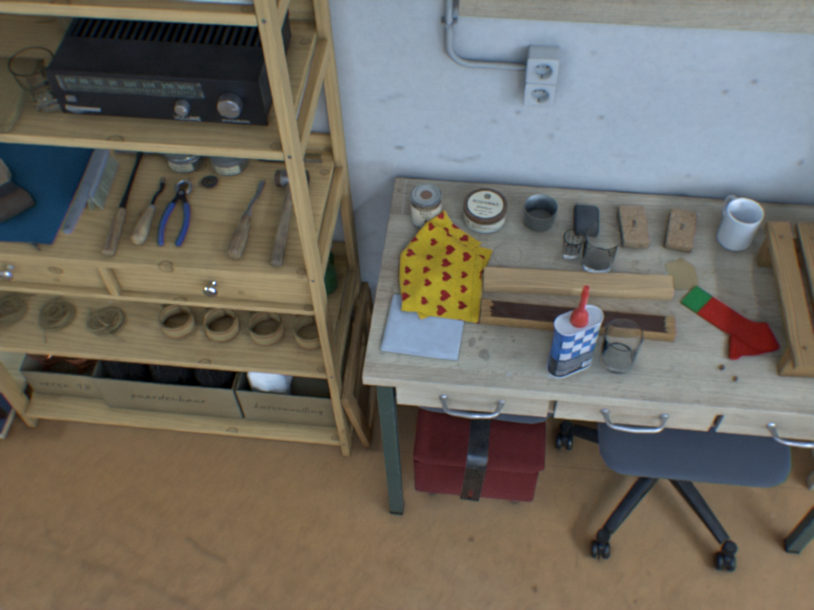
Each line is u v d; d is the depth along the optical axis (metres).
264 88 1.643
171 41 1.665
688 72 1.892
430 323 1.968
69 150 2.198
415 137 2.133
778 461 2.126
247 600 2.427
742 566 2.451
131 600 2.434
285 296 2.063
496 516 2.550
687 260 2.061
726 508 2.548
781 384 1.866
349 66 1.981
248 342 2.351
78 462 2.677
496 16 1.797
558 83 1.954
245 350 2.337
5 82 1.761
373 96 2.044
